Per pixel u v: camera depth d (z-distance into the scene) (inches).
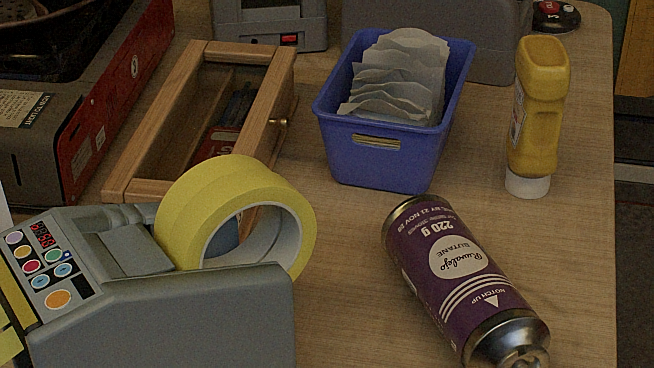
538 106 35.21
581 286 34.07
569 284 34.15
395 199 38.12
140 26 42.84
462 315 29.70
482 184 38.90
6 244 27.28
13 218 37.23
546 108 35.21
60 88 37.96
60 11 38.14
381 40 38.87
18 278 26.18
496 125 42.36
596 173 39.48
